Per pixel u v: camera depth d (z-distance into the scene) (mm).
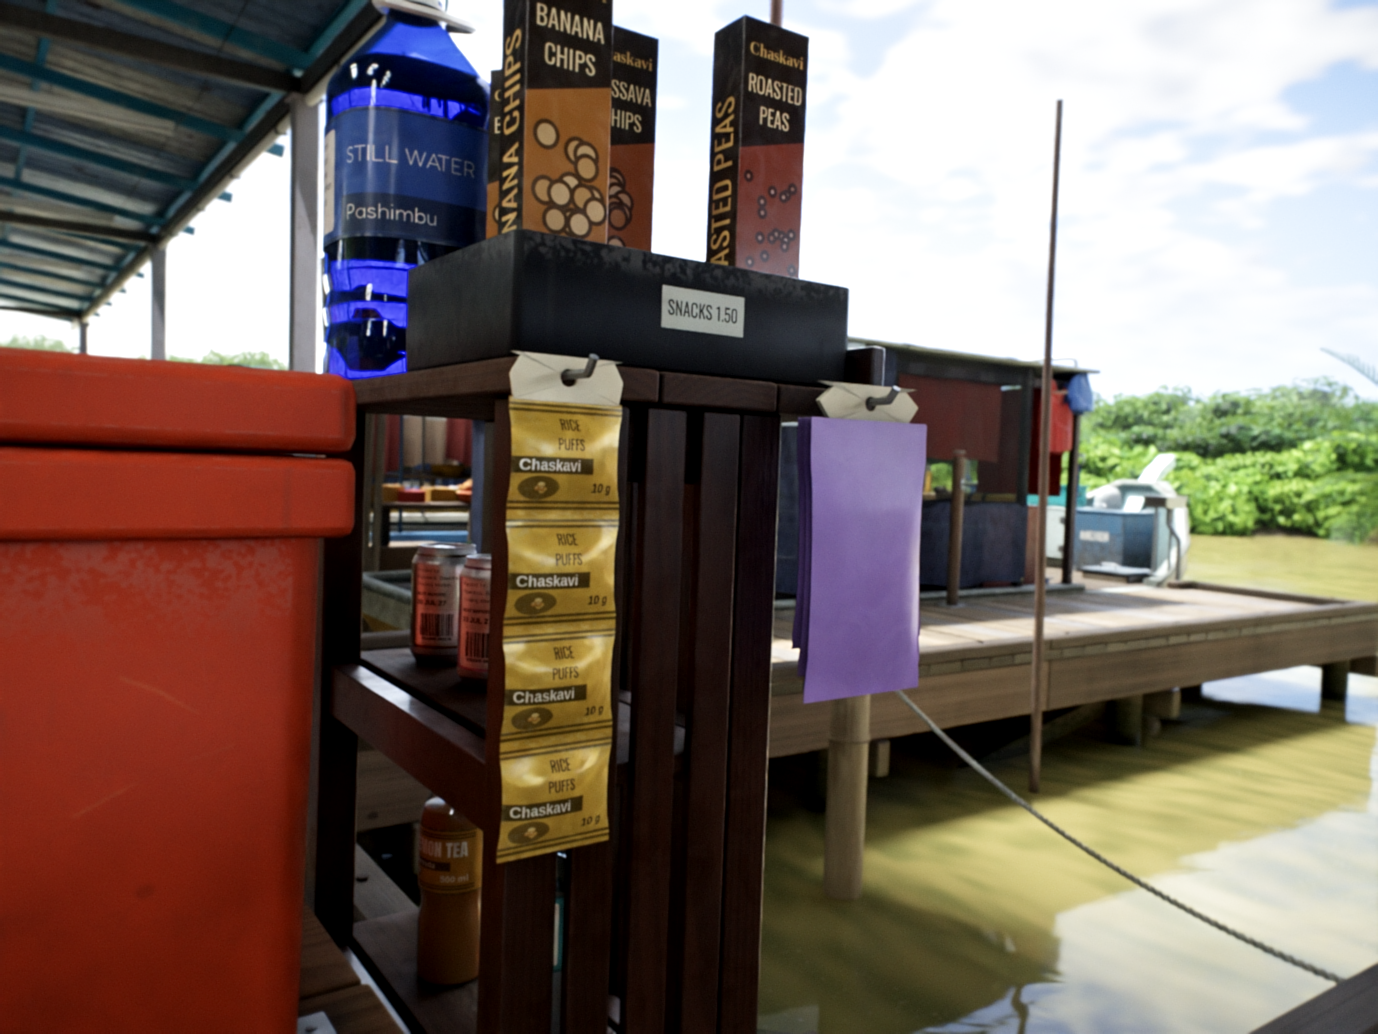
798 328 760
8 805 552
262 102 5972
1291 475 25175
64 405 541
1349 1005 1258
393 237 886
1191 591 6333
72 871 572
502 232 696
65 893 571
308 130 5259
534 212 674
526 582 592
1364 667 5687
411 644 992
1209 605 5664
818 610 712
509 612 591
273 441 603
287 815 638
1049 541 7592
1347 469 24310
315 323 5334
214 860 613
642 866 696
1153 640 4404
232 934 623
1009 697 3865
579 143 690
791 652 3720
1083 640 4109
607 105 700
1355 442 23745
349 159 890
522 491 590
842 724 2776
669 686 700
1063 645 4034
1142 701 4595
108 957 585
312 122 5268
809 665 712
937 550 5285
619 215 802
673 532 693
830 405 720
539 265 636
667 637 696
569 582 604
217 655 605
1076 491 5968
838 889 2792
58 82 5928
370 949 1000
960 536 5156
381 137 880
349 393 627
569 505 611
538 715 601
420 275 760
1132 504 7952
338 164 904
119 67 5870
